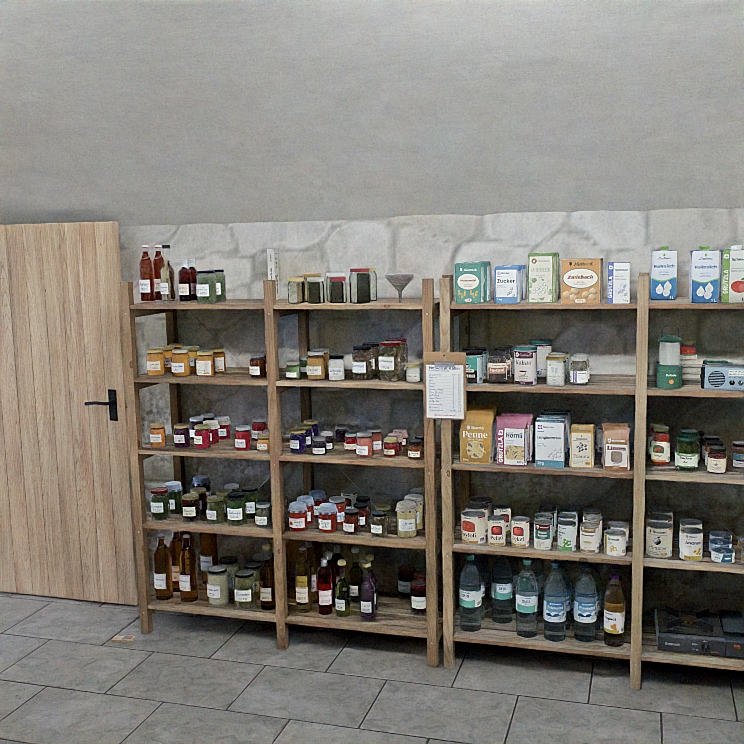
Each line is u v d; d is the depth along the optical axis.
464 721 3.365
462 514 3.745
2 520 4.656
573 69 2.984
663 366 3.416
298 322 4.157
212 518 4.058
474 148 3.507
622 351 3.825
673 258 3.503
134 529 4.464
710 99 3.077
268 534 3.934
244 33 2.922
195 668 3.836
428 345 3.612
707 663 3.478
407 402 4.125
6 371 4.521
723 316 3.692
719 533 3.688
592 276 3.439
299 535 3.899
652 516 3.671
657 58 2.888
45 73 3.298
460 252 3.960
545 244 3.852
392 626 3.871
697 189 3.556
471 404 4.044
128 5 2.775
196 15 2.822
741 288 3.299
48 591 4.637
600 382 3.619
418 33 2.859
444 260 3.981
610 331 3.822
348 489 4.200
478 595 3.774
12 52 3.152
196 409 4.431
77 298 4.347
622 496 3.906
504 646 3.981
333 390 4.220
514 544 3.690
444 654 3.778
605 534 3.573
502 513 3.842
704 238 3.668
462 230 3.938
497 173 3.644
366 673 3.757
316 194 3.950
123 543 4.468
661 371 3.425
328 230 4.120
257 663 3.872
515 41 2.857
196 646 4.048
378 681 3.688
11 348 4.493
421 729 3.316
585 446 3.541
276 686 3.664
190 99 3.395
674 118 3.200
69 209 4.351
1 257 4.436
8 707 3.544
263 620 4.001
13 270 4.427
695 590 3.880
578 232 3.812
